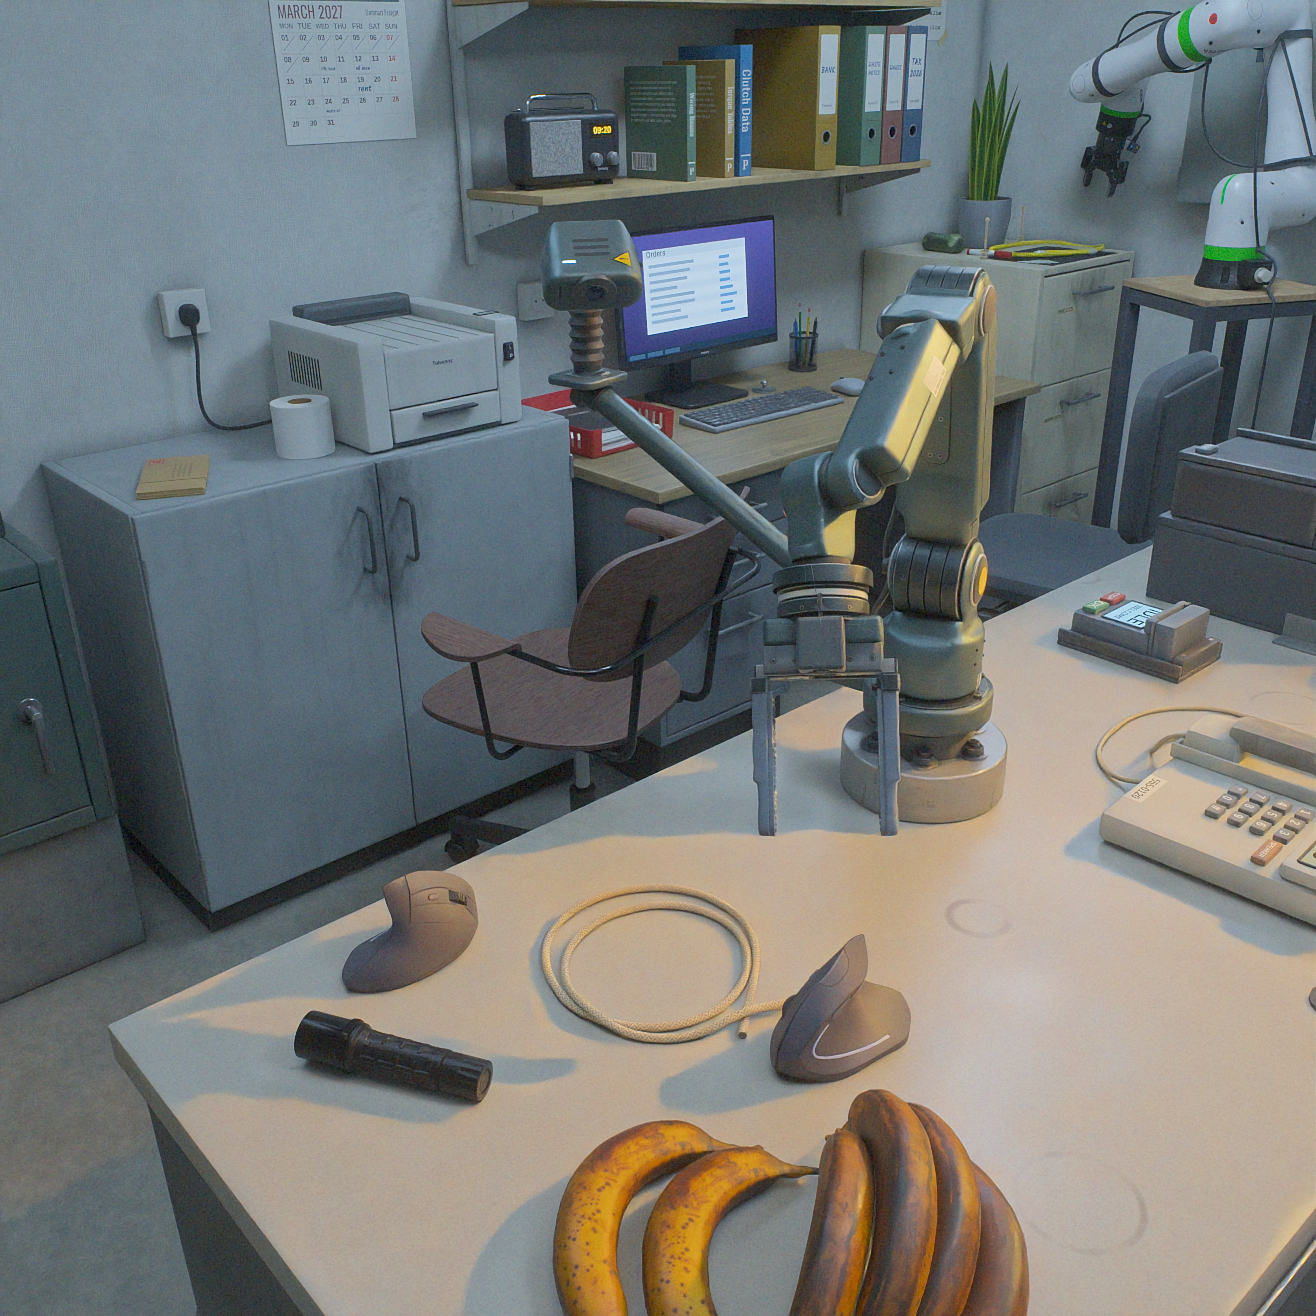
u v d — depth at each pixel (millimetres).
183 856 2495
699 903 1024
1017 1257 682
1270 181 2998
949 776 1106
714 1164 742
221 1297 922
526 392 3146
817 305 3741
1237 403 3612
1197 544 1515
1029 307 3446
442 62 2737
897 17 3364
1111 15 3558
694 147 2908
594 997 923
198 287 2535
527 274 3043
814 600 872
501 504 2633
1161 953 957
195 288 2521
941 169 3923
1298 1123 803
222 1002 926
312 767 2521
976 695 1113
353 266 2744
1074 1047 868
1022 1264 680
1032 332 3462
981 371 979
